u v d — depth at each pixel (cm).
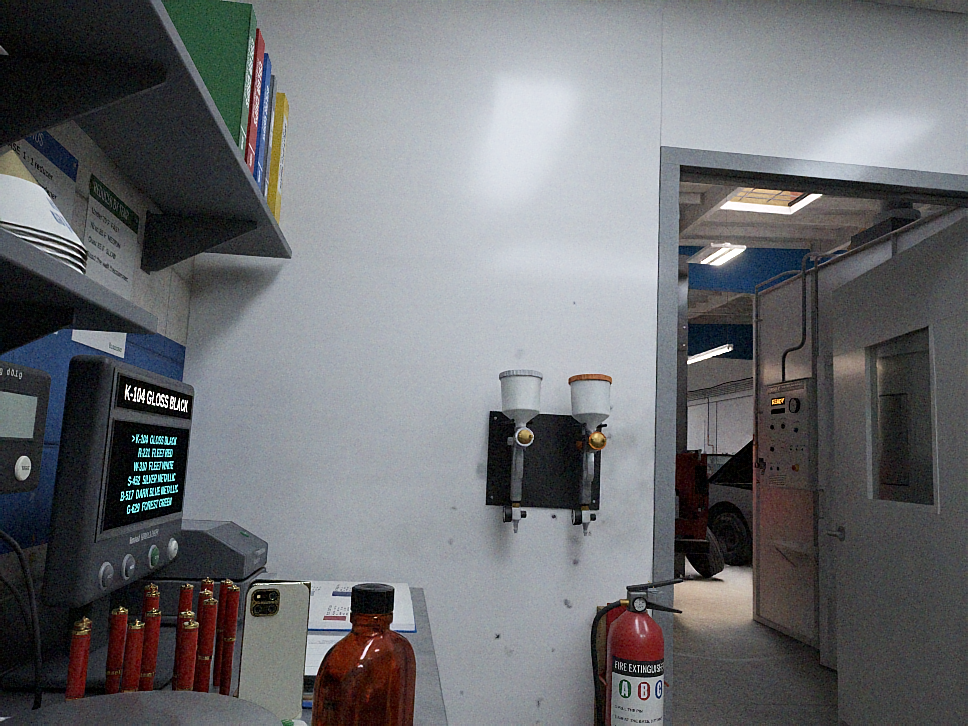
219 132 107.9
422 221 186.1
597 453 183.4
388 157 187.1
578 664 177.1
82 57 88.7
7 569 100.8
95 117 104.9
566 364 185.8
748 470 1045.6
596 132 194.3
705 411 1958.8
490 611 176.3
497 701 174.0
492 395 182.7
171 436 111.5
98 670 92.0
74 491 84.9
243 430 175.0
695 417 2023.0
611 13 199.0
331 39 189.2
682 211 923.6
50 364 109.4
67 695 66.7
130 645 70.2
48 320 69.3
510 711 174.0
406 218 185.7
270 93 145.4
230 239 147.9
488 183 189.3
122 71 90.1
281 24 188.2
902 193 206.5
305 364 178.5
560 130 193.3
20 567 104.3
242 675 81.6
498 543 178.5
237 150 117.6
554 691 175.7
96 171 121.1
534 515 180.3
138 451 97.8
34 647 74.3
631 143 195.1
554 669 176.3
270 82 145.7
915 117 205.6
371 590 52.2
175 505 115.6
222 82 120.9
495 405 182.5
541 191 190.6
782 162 198.7
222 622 94.9
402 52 191.0
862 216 951.8
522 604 177.3
